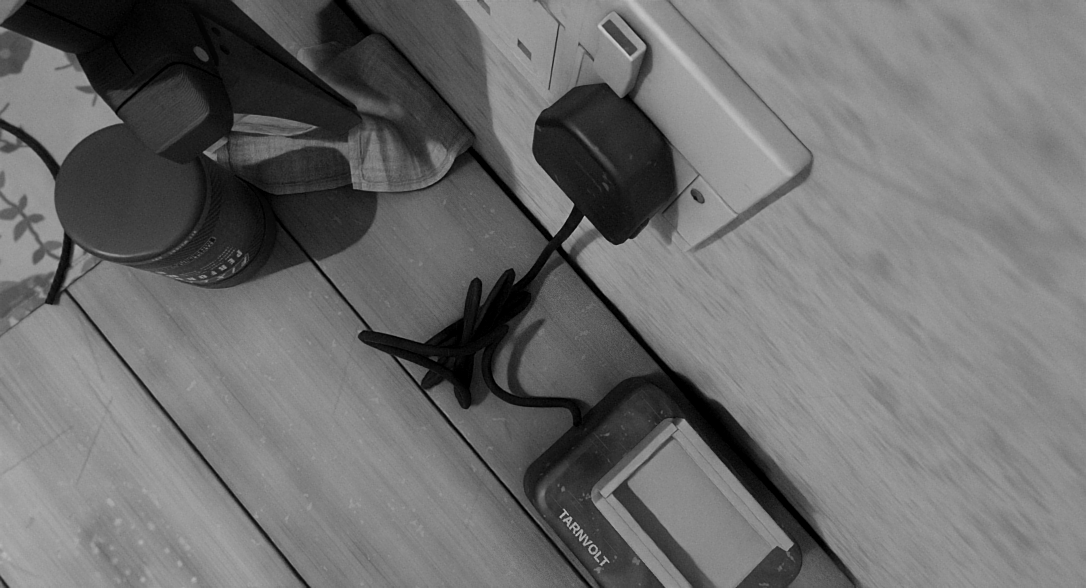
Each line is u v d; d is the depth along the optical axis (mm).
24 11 178
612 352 393
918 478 215
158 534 359
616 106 168
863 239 147
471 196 402
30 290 373
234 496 367
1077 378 123
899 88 109
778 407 283
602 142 166
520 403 375
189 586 356
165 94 205
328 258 389
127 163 293
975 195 112
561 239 301
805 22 115
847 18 107
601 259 353
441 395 382
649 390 344
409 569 366
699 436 317
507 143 342
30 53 394
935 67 100
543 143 193
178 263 310
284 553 362
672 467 327
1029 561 192
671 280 280
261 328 380
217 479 366
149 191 292
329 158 395
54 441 363
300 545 364
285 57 291
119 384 370
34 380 367
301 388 377
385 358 383
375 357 382
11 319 370
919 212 126
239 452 369
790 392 257
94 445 364
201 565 358
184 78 203
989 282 124
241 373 376
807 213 158
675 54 141
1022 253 112
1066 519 160
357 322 385
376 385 380
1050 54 85
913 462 210
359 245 392
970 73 96
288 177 393
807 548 384
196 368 374
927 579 284
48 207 381
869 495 268
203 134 214
